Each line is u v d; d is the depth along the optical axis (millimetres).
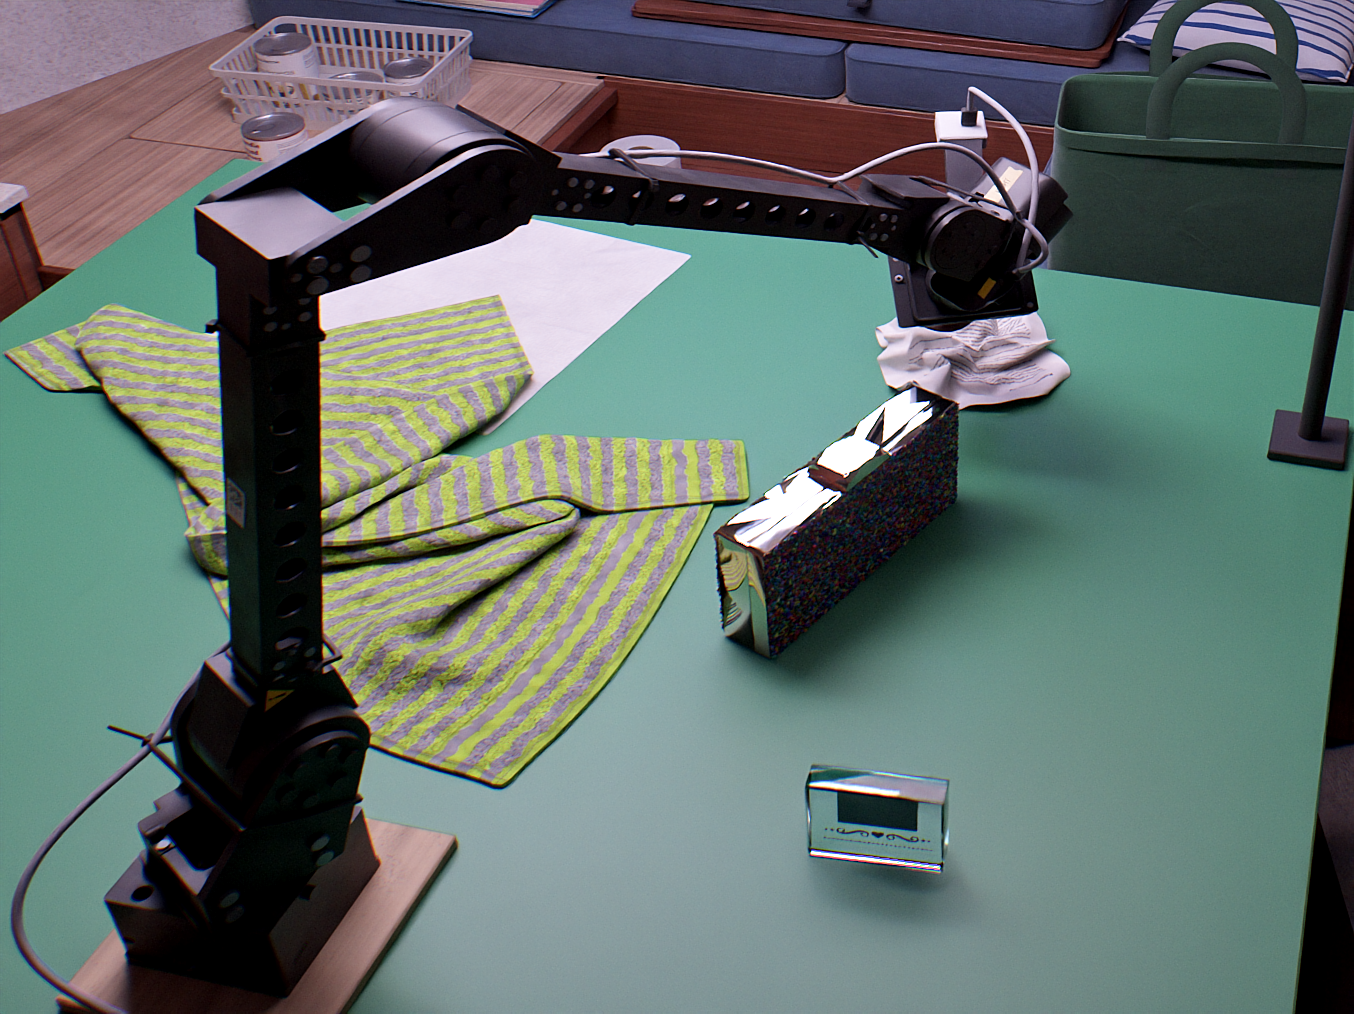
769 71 2552
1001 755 1094
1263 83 1864
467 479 1279
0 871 990
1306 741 1113
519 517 1244
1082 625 1201
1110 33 2544
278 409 808
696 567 1240
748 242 1649
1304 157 1729
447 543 1231
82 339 1442
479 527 1238
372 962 937
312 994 918
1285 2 2495
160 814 915
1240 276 1826
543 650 1155
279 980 911
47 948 947
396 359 1448
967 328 1487
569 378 1441
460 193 802
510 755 1075
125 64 2575
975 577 1241
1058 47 2491
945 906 992
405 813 1037
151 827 900
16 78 2453
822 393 1435
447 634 1166
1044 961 962
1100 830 1044
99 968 927
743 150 2622
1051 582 1239
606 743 1091
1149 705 1136
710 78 2580
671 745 1091
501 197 825
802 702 1128
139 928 911
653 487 1307
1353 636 1935
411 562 1228
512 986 936
